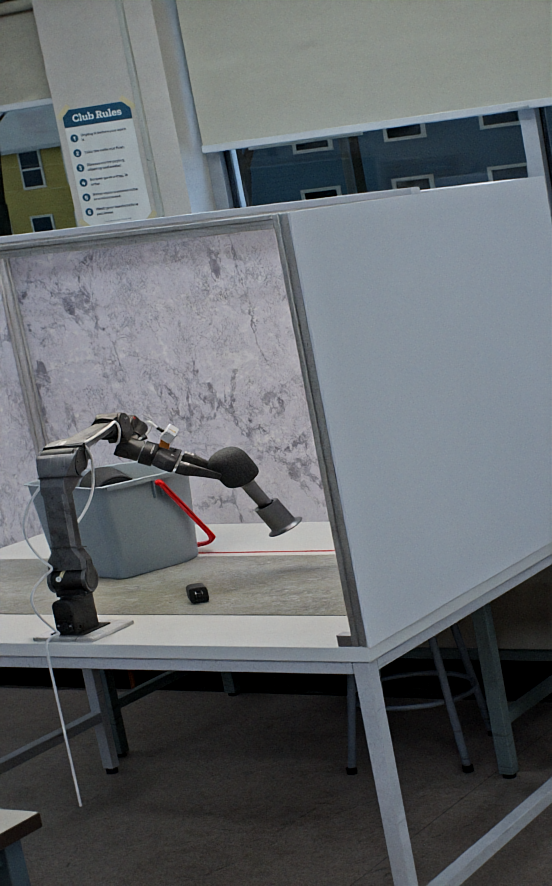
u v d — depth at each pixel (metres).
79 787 5.076
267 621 3.666
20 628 3.878
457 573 3.680
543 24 4.944
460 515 3.709
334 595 3.816
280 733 5.350
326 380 3.285
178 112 5.477
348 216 3.393
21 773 5.271
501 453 3.894
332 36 5.244
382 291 3.487
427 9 5.091
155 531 4.296
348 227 3.390
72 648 3.684
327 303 3.306
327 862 4.285
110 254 4.779
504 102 5.050
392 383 3.497
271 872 4.265
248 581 4.059
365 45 5.202
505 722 4.679
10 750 5.515
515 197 4.040
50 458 3.734
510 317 3.977
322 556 4.233
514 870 4.097
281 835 4.502
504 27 4.997
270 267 4.570
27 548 4.819
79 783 5.112
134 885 4.290
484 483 3.813
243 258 4.599
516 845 4.246
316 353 3.261
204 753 5.247
